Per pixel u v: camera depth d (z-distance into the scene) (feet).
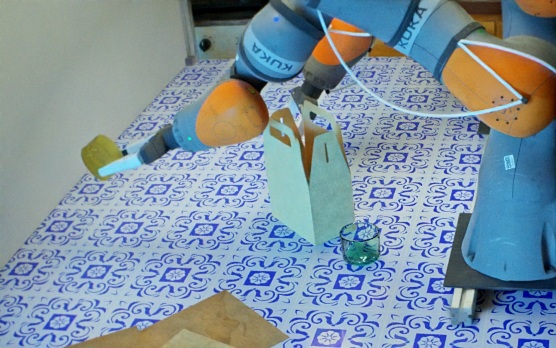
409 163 7.963
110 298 6.579
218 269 6.794
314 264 6.762
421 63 5.775
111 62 8.604
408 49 5.727
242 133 6.436
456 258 6.419
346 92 9.341
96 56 8.303
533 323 6.023
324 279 6.595
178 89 9.773
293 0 5.972
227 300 6.454
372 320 6.163
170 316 6.340
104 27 8.403
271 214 7.401
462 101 5.655
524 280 6.130
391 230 7.078
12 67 6.962
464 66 5.520
